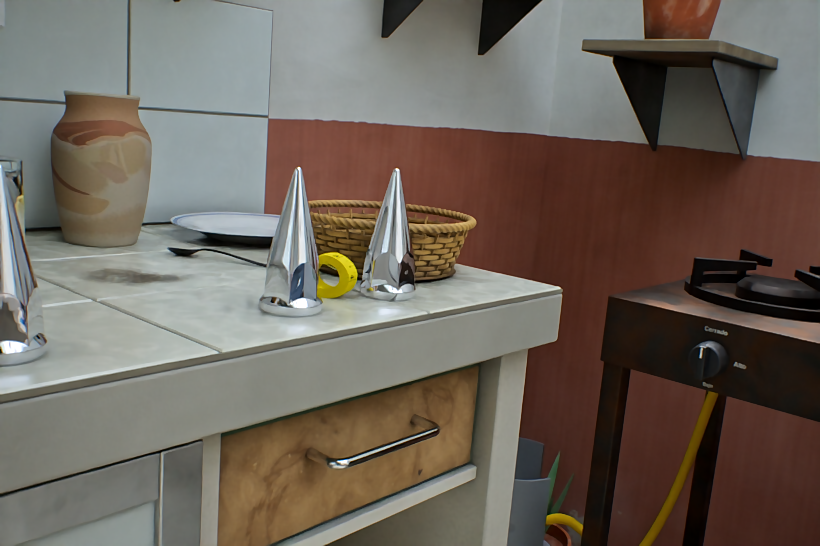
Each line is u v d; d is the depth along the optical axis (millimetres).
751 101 1481
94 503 539
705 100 1556
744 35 1499
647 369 947
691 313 910
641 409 1702
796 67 1446
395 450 769
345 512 793
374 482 817
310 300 695
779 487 1532
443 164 1545
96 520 549
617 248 1704
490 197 1675
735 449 1580
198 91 1122
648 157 1642
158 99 1080
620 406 990
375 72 1371
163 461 573
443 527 984
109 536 559
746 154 1511
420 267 866
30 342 523
